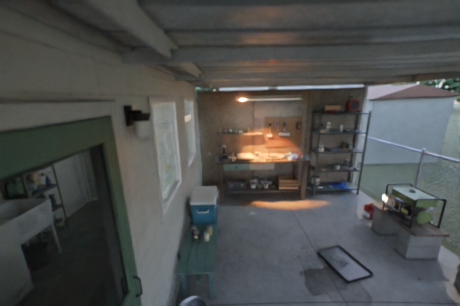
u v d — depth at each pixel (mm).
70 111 790
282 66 2151
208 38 1090
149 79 1727
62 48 810
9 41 630
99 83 1035
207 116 4674
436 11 821
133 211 1367
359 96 4603
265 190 4621
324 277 2631
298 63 1951
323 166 4793
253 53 1107
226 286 2535
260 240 3334
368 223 3704
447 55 1776
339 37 1106
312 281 2577
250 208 4299
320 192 4922
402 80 3628
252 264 2859
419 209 2902
